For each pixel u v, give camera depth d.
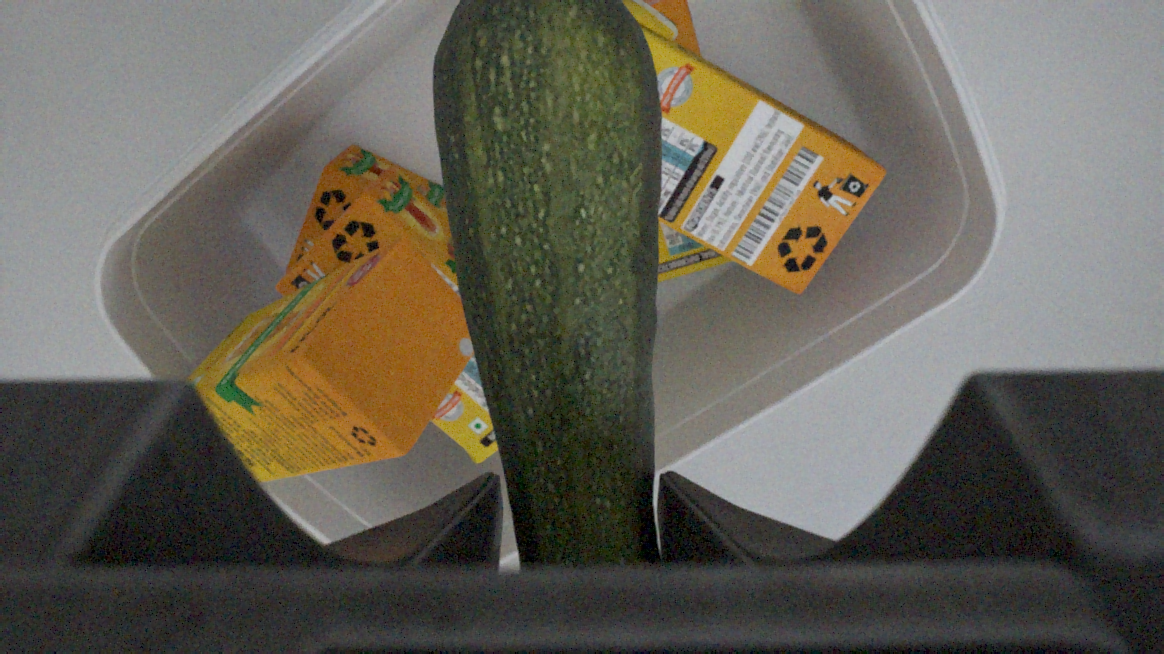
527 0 0.119
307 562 0.054
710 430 0.287
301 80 0.243
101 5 0.323
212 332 0.310
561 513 0.130
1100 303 0.372
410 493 0.355
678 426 0.302
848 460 0.412
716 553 0.095
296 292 0.268
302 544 0.053
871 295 0.284
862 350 0.266
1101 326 0.377
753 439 0.408
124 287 0.275
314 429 0.225
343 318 0.211
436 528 0.097
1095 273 0.366
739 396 0.292
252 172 0.326
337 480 0.327
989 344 0.382
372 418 0.210
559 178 0.119
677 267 0.319
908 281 0.277
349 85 0.316
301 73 0.231
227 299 0.326
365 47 0.268
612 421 0.128
